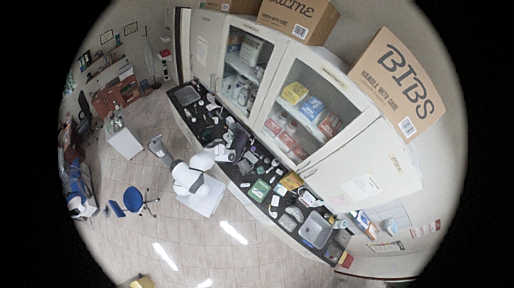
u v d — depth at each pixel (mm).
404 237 625
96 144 1346
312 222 1482
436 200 309
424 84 184
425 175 407
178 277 995
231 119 1578
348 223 1225
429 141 346
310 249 1101
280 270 1511
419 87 207
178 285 896
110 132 1054
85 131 966
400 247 680
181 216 1587
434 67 168
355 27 399
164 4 1226
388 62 257
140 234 1135
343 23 427
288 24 421
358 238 1230
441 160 277
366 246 1179
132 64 1755
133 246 944
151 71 2162
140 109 2184
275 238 1821
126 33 1056
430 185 371
